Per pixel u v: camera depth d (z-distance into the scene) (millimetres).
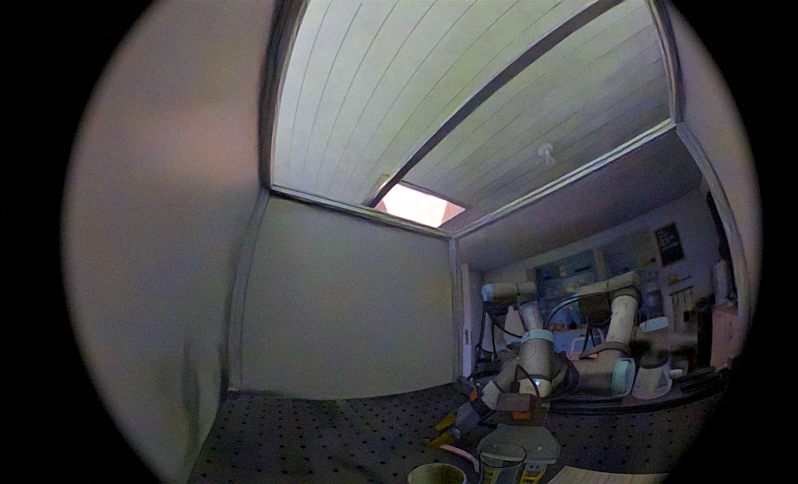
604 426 213
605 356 201
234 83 201
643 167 1036
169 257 162
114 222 52
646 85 449
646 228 1695
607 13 243
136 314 81
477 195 1721
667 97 409
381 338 806
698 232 899
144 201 96
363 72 761
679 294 1070
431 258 1087
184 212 192
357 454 290
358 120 1035
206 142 201
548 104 835
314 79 760
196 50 78
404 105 952
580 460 149
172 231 165
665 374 170
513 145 1164
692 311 807
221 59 132
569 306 2436
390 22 538
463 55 673
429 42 627
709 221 723
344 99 899
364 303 821
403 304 915
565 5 318
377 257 922
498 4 418
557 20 401
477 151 1248
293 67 673
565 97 763
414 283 982
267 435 269
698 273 844
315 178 1500
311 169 1398
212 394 257
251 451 187
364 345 758
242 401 383
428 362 877
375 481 203
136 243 89
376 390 708
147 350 86
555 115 889
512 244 2811
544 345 268
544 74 678
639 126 721
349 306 783
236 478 93
